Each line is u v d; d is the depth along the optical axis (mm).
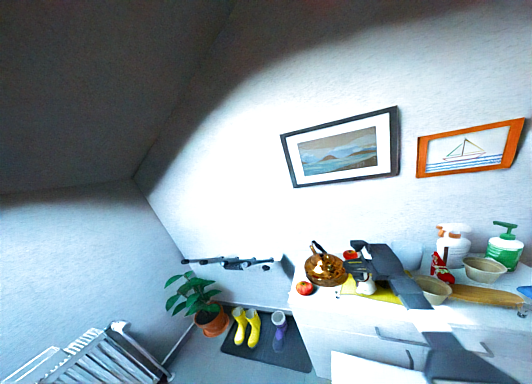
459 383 445
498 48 453
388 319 520
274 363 990
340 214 802
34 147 565
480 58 469
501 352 460
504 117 509
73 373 655
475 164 570
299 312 631
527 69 456
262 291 1265
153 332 1044
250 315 1217
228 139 781
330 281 645
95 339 721
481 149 547
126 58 503
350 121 603
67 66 441
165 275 1174
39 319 671
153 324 1052
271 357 1022
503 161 542
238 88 671
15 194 667
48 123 528
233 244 1109
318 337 674
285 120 678
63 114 532
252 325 1160
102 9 393
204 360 1081
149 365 995
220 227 1068
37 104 472
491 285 542
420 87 528
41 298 683
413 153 612
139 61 531
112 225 942
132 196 1062
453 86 508
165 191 1054
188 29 536
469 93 505
